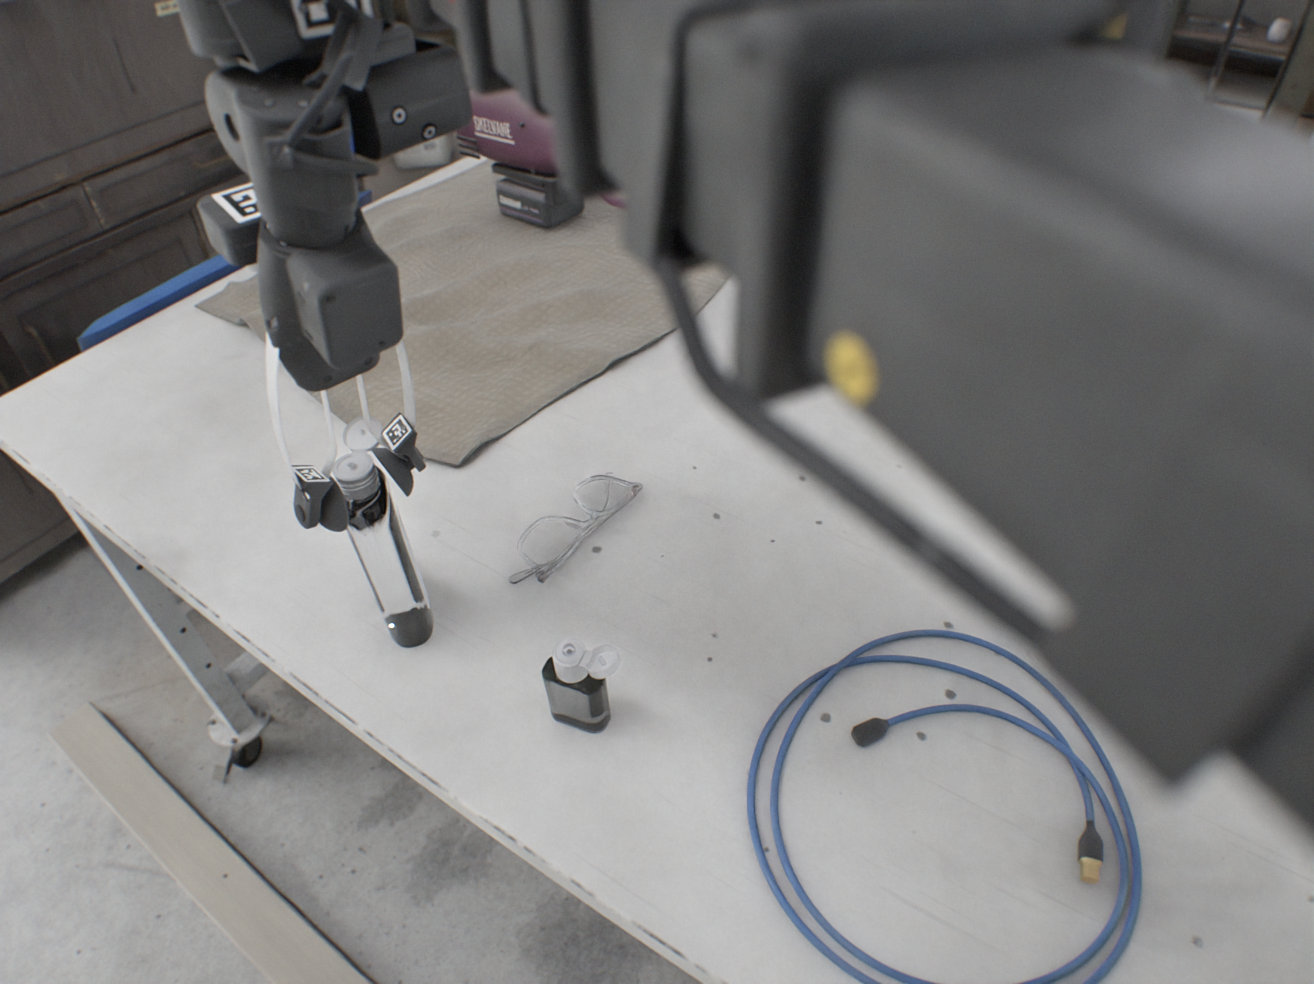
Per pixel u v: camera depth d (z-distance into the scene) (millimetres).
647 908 486
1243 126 88
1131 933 465
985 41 105
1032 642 92
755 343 125
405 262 1066
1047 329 81
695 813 531
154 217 1590
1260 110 2619
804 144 103
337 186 335
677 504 740
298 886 1230
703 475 767
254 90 317
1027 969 454
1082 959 451
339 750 1405
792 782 546
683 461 782
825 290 115
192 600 674
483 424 819
